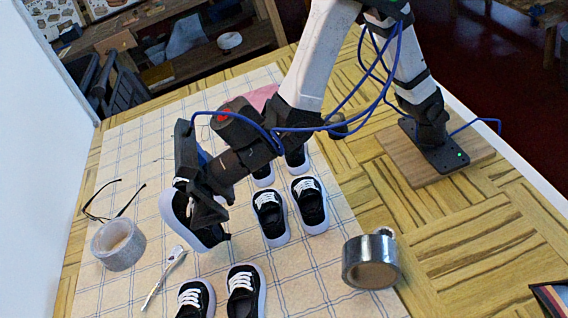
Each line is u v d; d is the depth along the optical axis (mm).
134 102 1933
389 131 908
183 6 2232
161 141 1189
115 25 2339
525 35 2416
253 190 914
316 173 894
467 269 627
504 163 759
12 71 997
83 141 1274
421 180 775
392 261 592
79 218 1036
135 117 1363
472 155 781
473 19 2739
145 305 748
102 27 2427
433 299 609
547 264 586
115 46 2239
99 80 1563
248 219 852
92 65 1728
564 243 601
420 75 693
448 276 629
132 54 3238
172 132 1208
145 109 1384
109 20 2502
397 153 849
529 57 2241
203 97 1312
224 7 3165
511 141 1822
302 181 824
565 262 578
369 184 828
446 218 711
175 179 951
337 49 604
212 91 1324
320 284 688
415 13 3048
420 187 778
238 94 1258
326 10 562
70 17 2510
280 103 643
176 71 2695
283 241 767
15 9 1111
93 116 1389
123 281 823
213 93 1312
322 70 613
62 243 952
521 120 1899
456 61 2423
